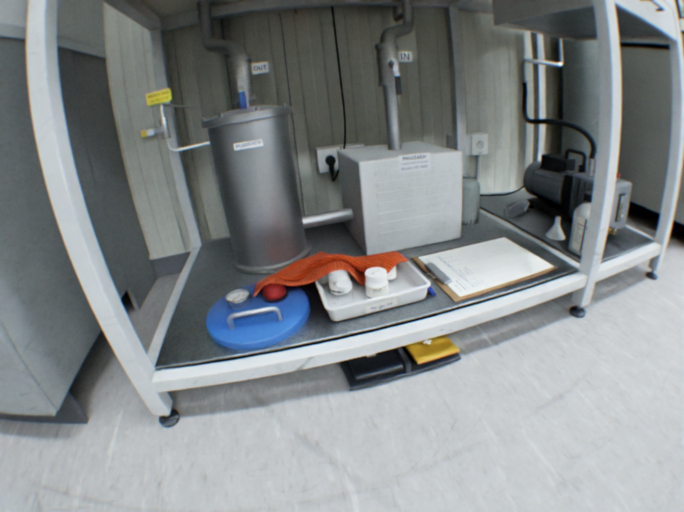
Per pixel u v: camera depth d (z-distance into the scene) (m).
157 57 0.861
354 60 1.103
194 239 1.134
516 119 1.334
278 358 0.589
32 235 0.516
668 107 0.891
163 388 0.549
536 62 1.014
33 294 0.494
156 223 1.170
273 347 0.610
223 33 0.939
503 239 0.924
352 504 0.431
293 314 0.673
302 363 0.592
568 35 0.872
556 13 0.643
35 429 0.510
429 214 0.911
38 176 0.546
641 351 0.587
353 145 1.184
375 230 0.892
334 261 0.759
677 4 0.727
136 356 0.507
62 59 0.604
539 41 1.104
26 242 0.492
